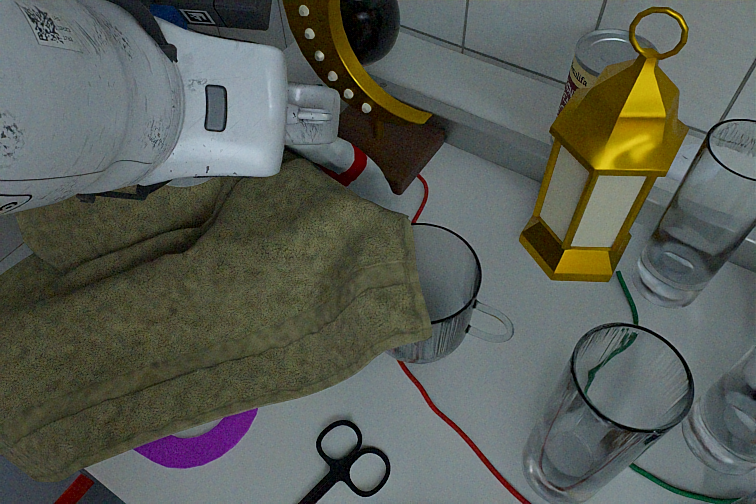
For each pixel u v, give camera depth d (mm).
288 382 462
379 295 408
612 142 398
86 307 471
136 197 313
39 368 466
